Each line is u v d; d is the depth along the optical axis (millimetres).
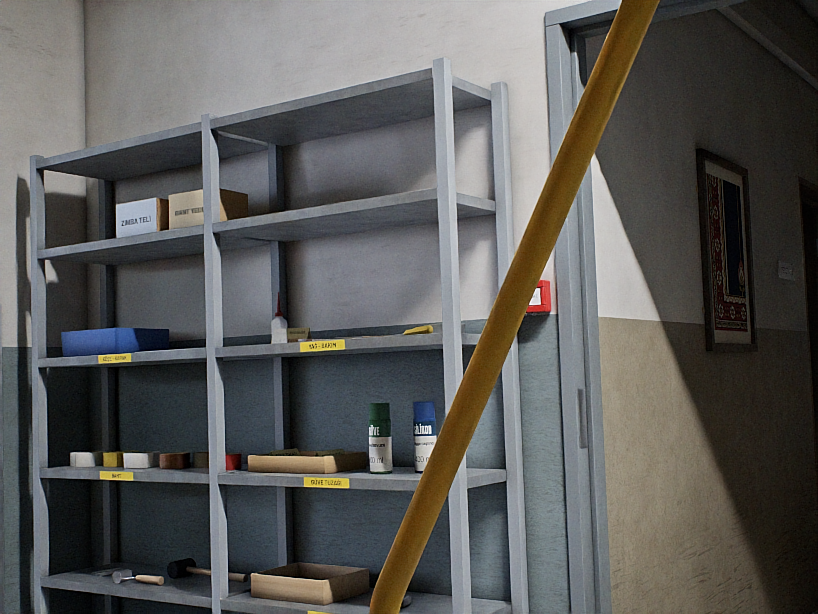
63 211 4033
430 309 3195
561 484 2929
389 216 3056
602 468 3010
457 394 985
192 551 3729
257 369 3584
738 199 4309
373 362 3309
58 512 3926
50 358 3676
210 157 3268
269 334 3559
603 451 3023
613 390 3215
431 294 3195
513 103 3057
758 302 4475
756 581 4210
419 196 2819
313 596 3053
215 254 3258
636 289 3412
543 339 2976
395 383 3259
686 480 3661
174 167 3822
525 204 3023
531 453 2985
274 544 3514
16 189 3870
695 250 3886
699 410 3811
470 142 3135
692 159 3924
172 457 3460
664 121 3715
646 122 3577
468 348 3114
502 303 958
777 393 4614
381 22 3337
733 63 4410
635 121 3498
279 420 3468
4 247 3813
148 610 3845
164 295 3855
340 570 3268
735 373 4167
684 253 3791
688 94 3935
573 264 2944
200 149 3549
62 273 4010
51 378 3940
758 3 4771
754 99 4622
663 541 3457
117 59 4047
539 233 941
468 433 985
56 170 3804
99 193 4019
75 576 3660
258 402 3577
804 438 4920
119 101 4033
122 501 3945
